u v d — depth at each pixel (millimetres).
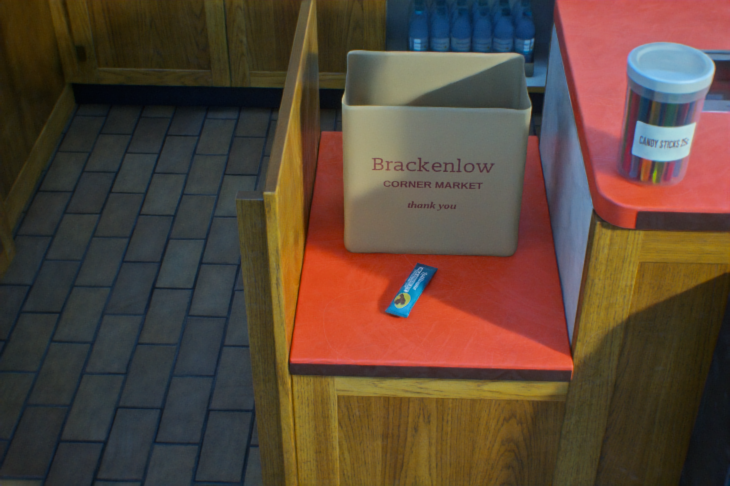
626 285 1538
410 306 1701
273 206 1449
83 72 3270
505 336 1669
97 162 3152
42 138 3108
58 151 3197
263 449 1792
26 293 2690
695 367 1642
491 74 1807
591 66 1732
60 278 2736
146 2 3125
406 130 1675
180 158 3170
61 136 3262
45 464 2260
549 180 1947
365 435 1761
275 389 1703
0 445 2301
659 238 1485
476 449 1774
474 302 1731
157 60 3242
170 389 2432
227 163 3151
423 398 1703
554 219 1871
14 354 2519
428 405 1713
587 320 1582
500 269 1797
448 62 1796
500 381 1667
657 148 1420
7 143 2851
